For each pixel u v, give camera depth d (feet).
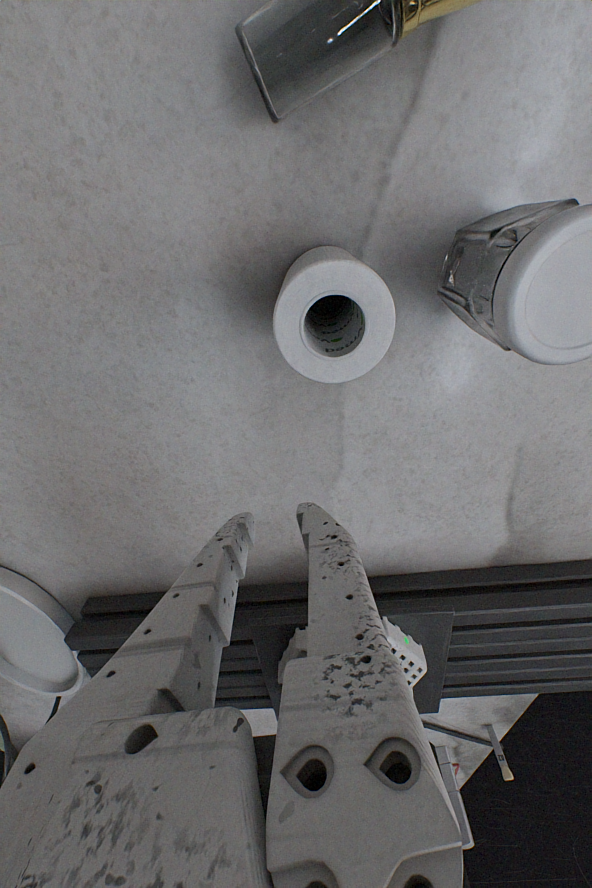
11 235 0.603
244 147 0.546
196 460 0.826
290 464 0.832
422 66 0.503
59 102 0.520
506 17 0.480
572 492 0.875
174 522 0.918
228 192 0.574
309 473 0.845
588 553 0.979
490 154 0.552
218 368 0.718
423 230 0.601
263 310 0.663
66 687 1.225
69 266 0.626
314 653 0.226
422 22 0.442
